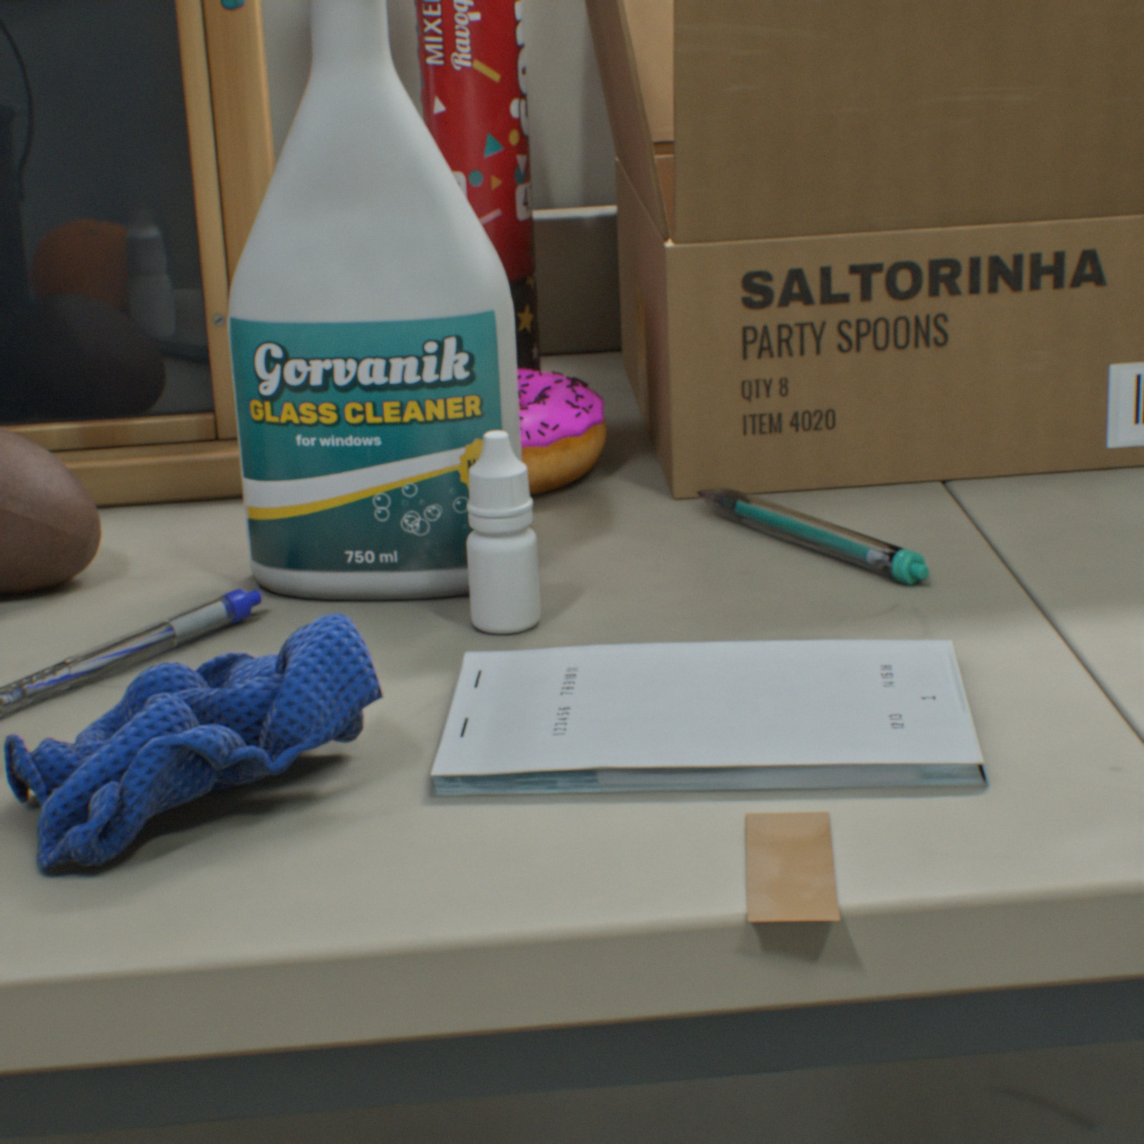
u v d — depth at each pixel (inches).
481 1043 24.52
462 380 30.42
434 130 38.88
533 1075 24.70
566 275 44.08
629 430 39.23
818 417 35.04
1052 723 26.40
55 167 36.11
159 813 25.24
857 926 22.45
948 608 30.18
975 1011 24.90
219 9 34.67
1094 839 23.52
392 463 30.70
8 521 31.47
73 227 36.43
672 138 42.20
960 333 34.80
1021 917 22.57
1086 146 33.82
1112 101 33.47
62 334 36.96
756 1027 24.74
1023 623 29.52
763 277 34.25
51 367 37.12
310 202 30.04
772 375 34.76
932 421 35.21
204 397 37.48
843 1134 51.68
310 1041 22.35
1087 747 25.71
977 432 35.33
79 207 36.34
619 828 24.31
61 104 35.81
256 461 31.20
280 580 31.64
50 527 31.76
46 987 21.93
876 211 34.07
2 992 21.91
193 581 32.72
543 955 22.26
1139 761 25.29
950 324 34.74
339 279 30.06
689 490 35.24
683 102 32.87
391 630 30.41
